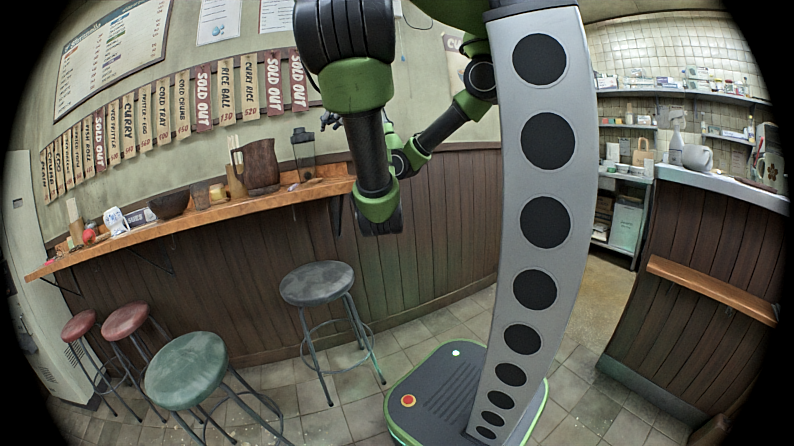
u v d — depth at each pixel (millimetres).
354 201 496
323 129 823
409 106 1037
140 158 575
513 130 227
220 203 639
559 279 230
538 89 190
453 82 1092
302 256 1003
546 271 240
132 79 445
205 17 524
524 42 178
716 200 229
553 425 543
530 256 254
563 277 226
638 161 1247
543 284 247
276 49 715
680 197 364
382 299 1237
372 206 433
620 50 1105
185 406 264
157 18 389
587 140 171
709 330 219
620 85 1202
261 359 1006
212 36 577
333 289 715
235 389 822
